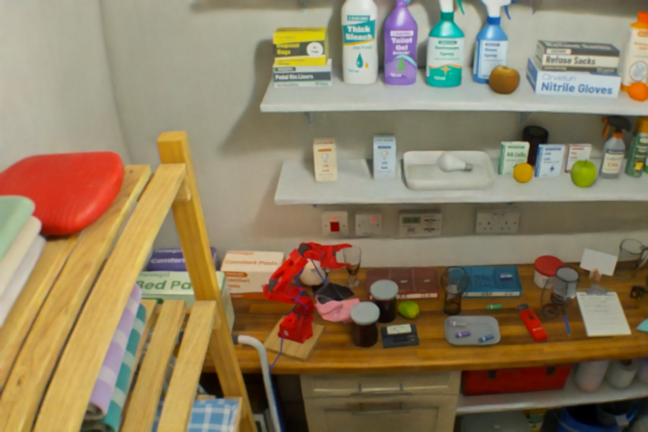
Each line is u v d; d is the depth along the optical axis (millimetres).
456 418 2526
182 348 951
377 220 1869
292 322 1660
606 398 2007
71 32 1273
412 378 1731
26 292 619
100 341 565
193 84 1590
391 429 1890
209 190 1801
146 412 832
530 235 1966
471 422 2280
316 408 1792
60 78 1240
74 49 1301
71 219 699
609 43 1571
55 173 768
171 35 1499
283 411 2236
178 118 1649
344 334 1747
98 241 710
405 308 1777
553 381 2013
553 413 2537
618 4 1501
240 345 1694
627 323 1779
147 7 1444
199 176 1769
